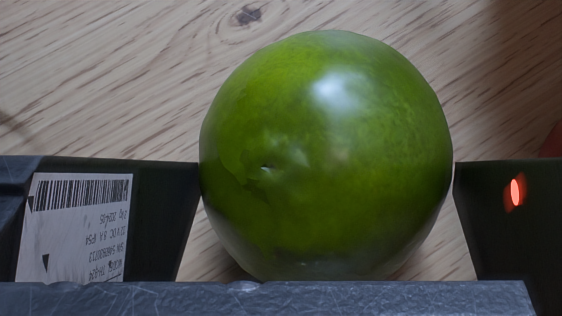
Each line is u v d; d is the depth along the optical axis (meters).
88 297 0.051
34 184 0.069
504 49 0.215
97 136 0.199
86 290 0.051
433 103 0.150
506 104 0.209
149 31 0.211
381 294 0.051
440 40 0.214
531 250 0.098
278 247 0.130
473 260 0.137
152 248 0.116
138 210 0.107
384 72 0.144
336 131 0.131
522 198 0.103
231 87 0.149
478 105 0.208
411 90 0.145
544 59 0.214
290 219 0.129
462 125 0.206
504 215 0.113
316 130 0.131
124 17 0.212
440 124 0.149
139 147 0.199
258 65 0.149
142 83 0.205
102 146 0.198
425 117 0.143
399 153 0.133
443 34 0.215
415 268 0.191
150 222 0.114
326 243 0.128
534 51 0.215
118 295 0.051
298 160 0.129
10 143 0.197
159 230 0.120
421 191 0.136
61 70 0.205
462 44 0.214
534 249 0.097
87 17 0.211
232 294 0.051
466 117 0.207
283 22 0.214
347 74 0.140
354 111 0.134
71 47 0.208
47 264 0.072
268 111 0.136
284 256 0.131
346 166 0.128
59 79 0.204
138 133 0.200
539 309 0.095
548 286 0.091
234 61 0.209
